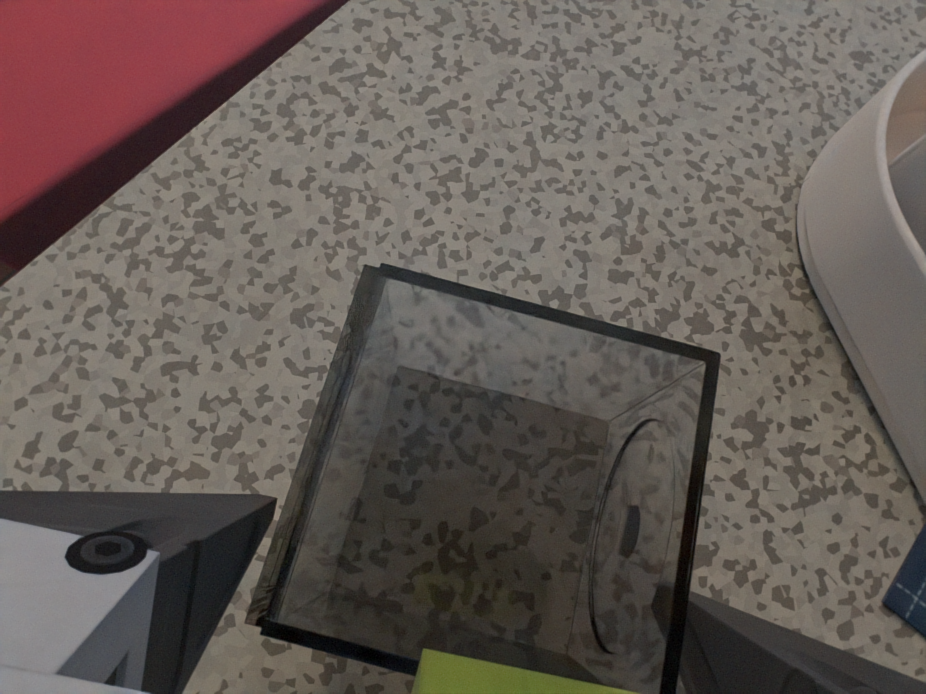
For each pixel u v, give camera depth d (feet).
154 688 0.274
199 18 2.756
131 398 0.645
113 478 0.621
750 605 0.630
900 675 0.341
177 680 0.308
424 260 0.714
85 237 0.692
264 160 0.737
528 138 0.773
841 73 0.840
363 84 0.778
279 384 0.660
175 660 0.304
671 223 0.753
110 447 0.629
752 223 0.761
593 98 0.798
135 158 2.767
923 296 0.590
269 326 0.678
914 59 0.654
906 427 0.655
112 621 0.211
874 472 0.681
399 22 0.810
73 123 2.574
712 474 0.667
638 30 0.835
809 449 0.683
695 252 0.743
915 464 0.663
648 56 0.824
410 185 0.741
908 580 0.643
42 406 0.636
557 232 0.738
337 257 0.708
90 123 2.585
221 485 0.626
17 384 0.640
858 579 0.646
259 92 0.763
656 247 0.742
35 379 0.643
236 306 0.682
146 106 2.646
